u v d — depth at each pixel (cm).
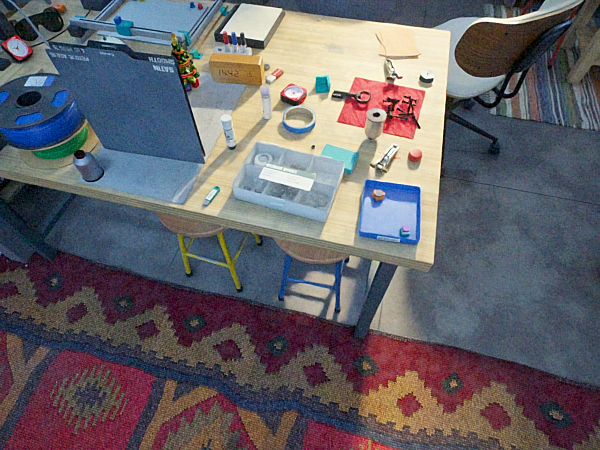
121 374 138.2
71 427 128.8
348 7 147.1
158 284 157.7
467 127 192.6
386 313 150.6
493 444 125.1
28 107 86.8
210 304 152.6
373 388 134.8
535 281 157.7
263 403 132.3
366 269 161.3
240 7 132.9
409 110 103.6
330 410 131.0
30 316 150.3
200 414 130.6
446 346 142.7
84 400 133.5
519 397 132.9
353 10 147.2
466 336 145.3
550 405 131.3
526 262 162.6
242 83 111.1
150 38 122.1
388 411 130.6
